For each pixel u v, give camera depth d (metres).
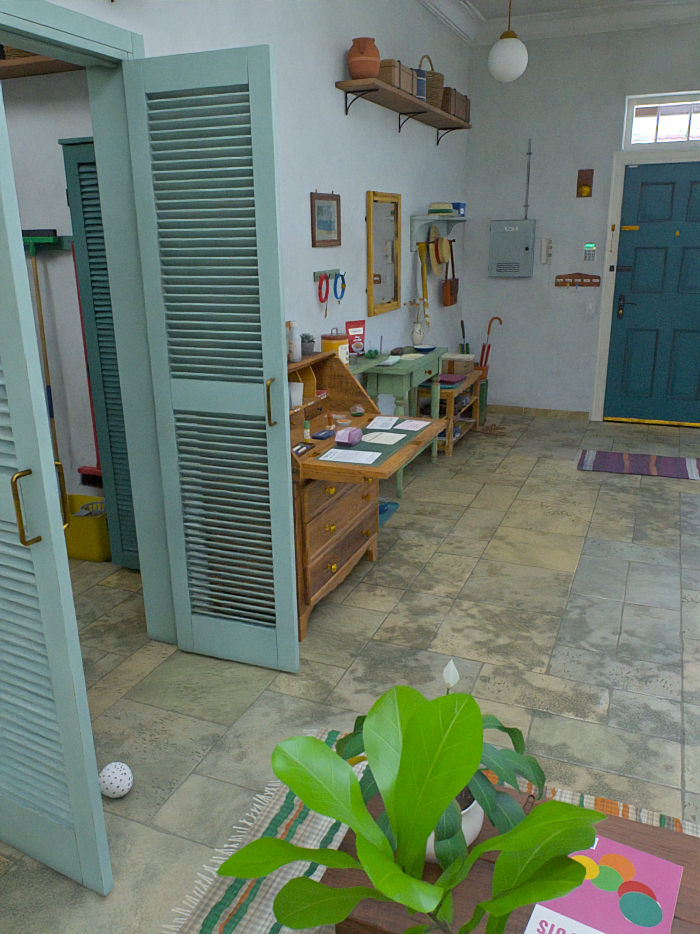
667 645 2.989
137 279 2.614
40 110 3.655
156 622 3.052
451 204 5.179
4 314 1.463
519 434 6.074
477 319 6.620
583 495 4.672
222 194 2.382
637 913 1.288
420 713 0.876
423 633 3.108
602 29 5.627
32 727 1.836
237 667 2.887
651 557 3.783
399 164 4.803
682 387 6.116
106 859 1.867
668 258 5.888
